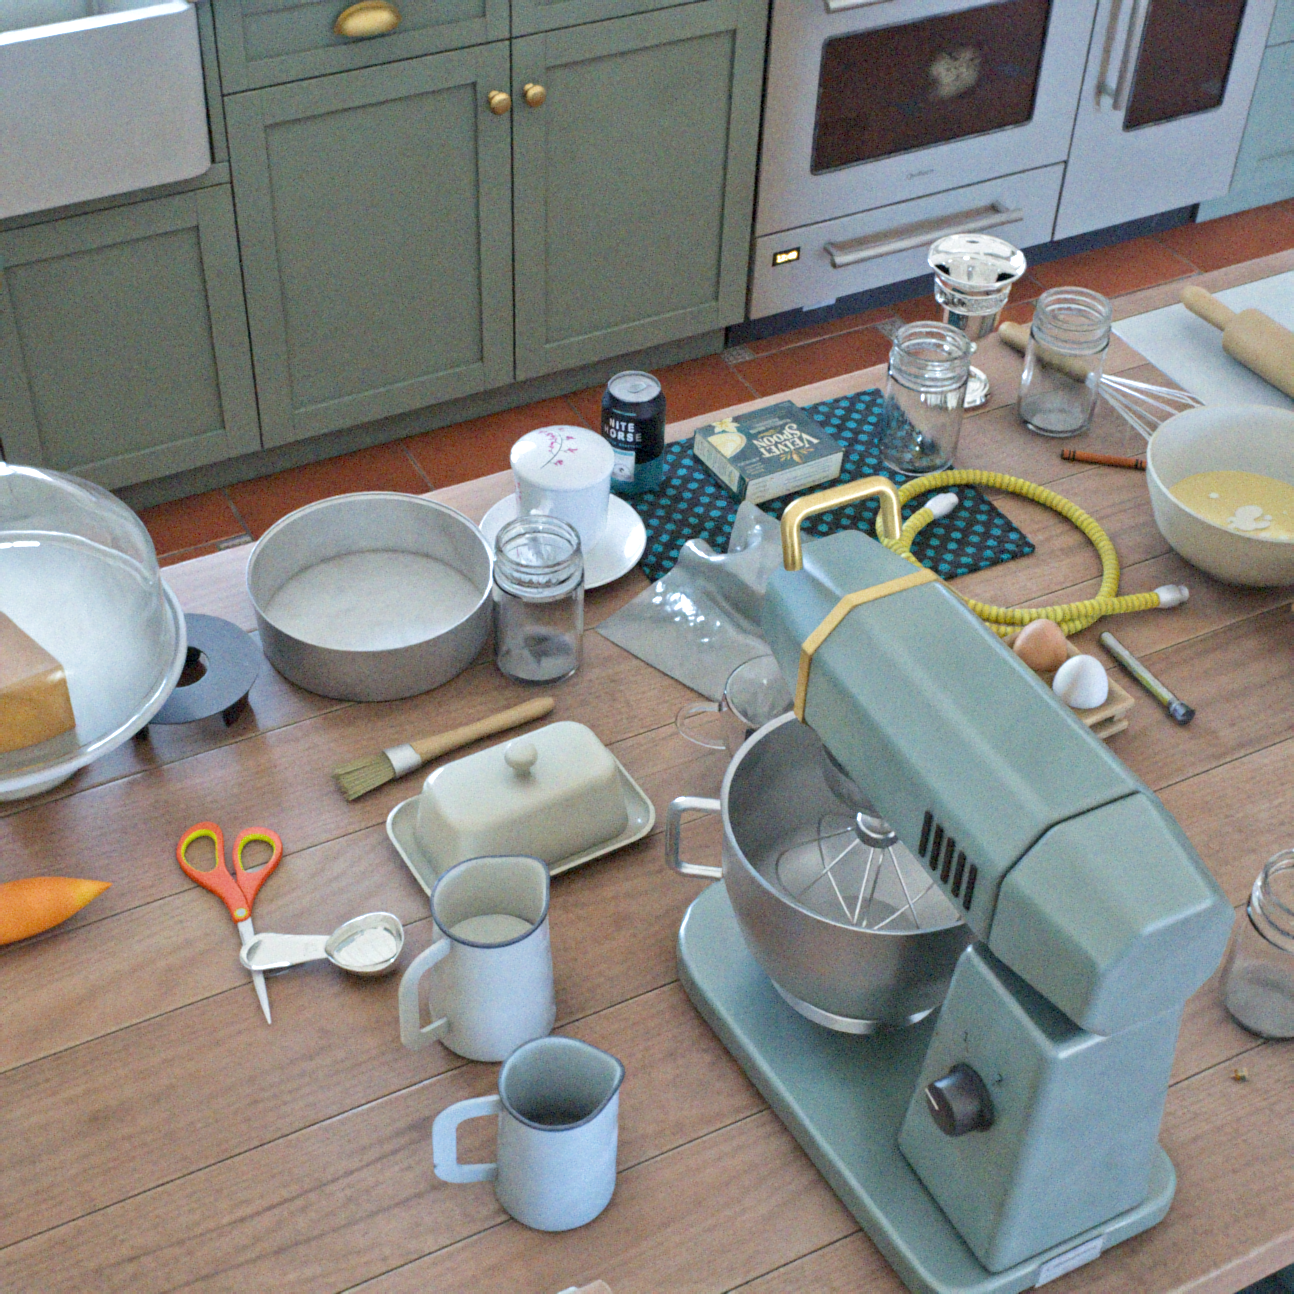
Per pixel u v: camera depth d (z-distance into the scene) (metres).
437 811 1.448
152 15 2.664
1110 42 3.547
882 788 1.153
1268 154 3.947
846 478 1.853
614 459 1.699
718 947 1.394
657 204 3.313
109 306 2.951
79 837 1.502
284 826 1.516
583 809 1.476
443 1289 1.234
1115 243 3.991
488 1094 1.341
